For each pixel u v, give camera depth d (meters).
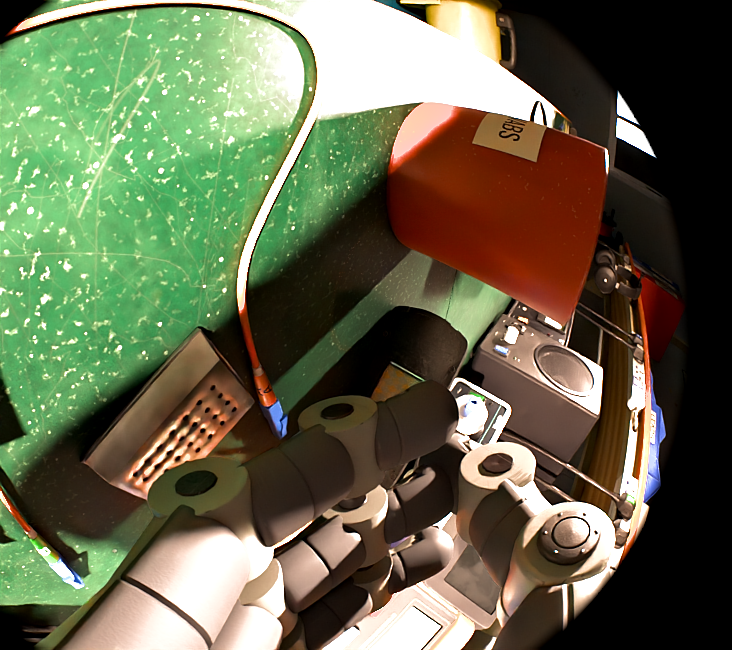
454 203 0.119
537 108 0.298
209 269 0.095
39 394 0.071
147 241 0.079
